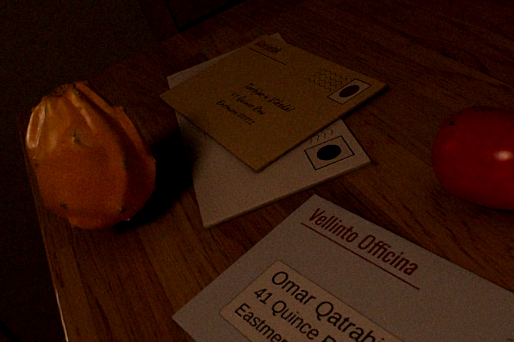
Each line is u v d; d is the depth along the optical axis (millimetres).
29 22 921
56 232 401
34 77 965
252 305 294
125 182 333
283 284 299
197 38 583
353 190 341
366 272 288
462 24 447
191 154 418
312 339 268
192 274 329
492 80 381
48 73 971
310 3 563
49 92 987
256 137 403
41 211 427
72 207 333
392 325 261
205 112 451
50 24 936
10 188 1039
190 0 888
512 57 394
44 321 1207
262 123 415
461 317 253
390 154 356
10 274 1122
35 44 941
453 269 274
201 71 508
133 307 323
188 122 454
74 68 985
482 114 280
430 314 259
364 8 519
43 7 919
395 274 282
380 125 381
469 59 408
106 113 334
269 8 585
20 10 908
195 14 901
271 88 449
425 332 253
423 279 274
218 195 372
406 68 424
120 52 1004
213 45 558
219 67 504
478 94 374
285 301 290
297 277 299
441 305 261
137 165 340
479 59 404
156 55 582
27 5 908
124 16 978
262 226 342
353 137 375
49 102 323
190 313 303
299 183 356
